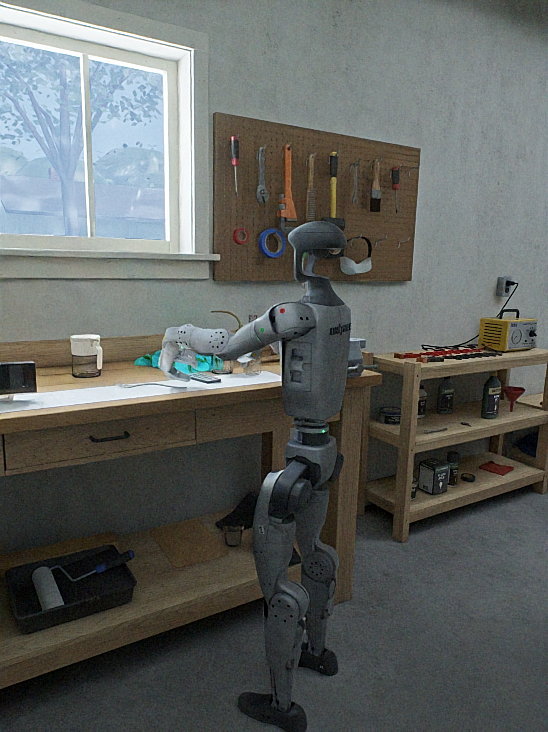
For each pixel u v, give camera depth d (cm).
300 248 129.3
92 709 149.4
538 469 296.8
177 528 209.7
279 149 214.3
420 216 263.5
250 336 125.5
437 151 261.8
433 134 258.5
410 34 240.9
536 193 306.9
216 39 195.9
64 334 186.4
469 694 157.4
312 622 163.3
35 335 181.6
